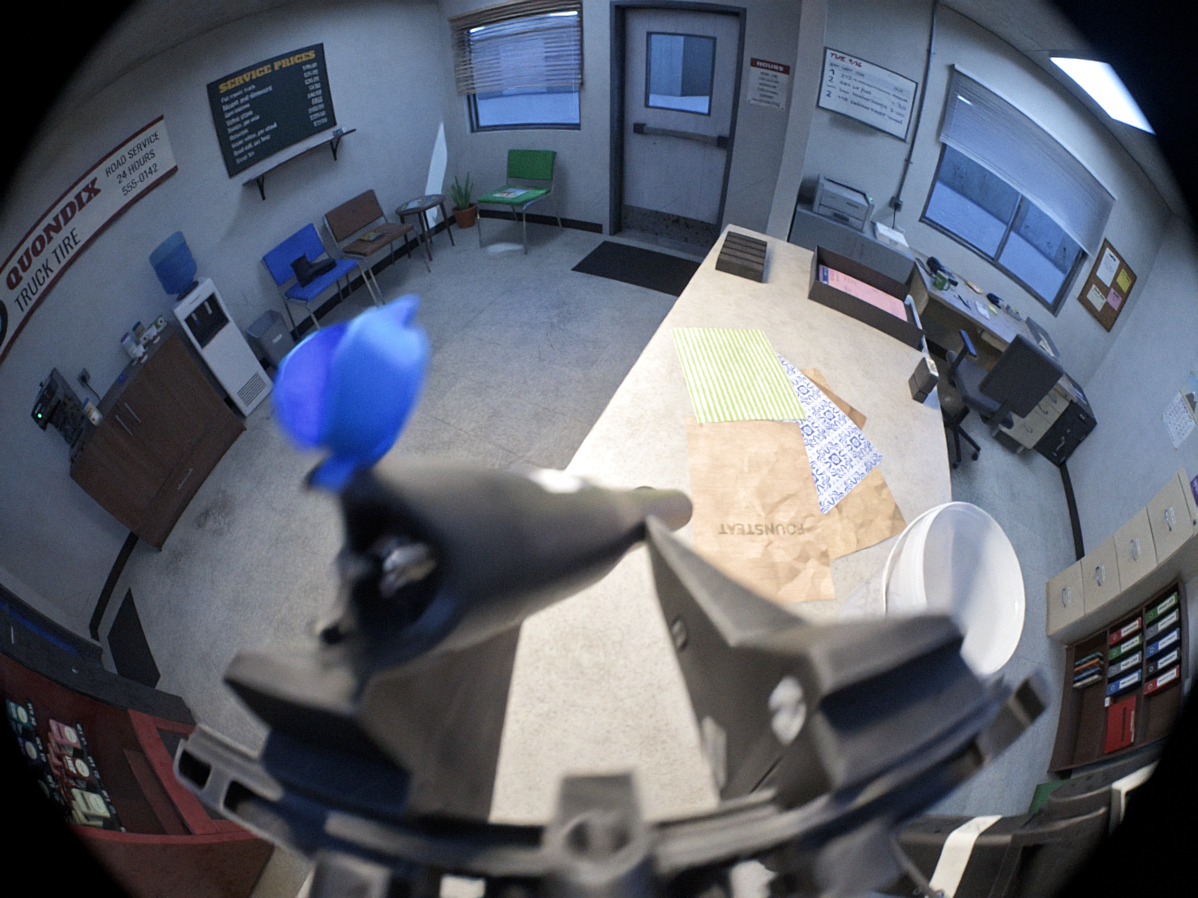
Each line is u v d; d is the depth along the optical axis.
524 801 0.316
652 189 2.797
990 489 1.634
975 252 1.632
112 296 0.887
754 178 2.226
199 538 1.508
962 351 1.464
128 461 1.113
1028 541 1.389
